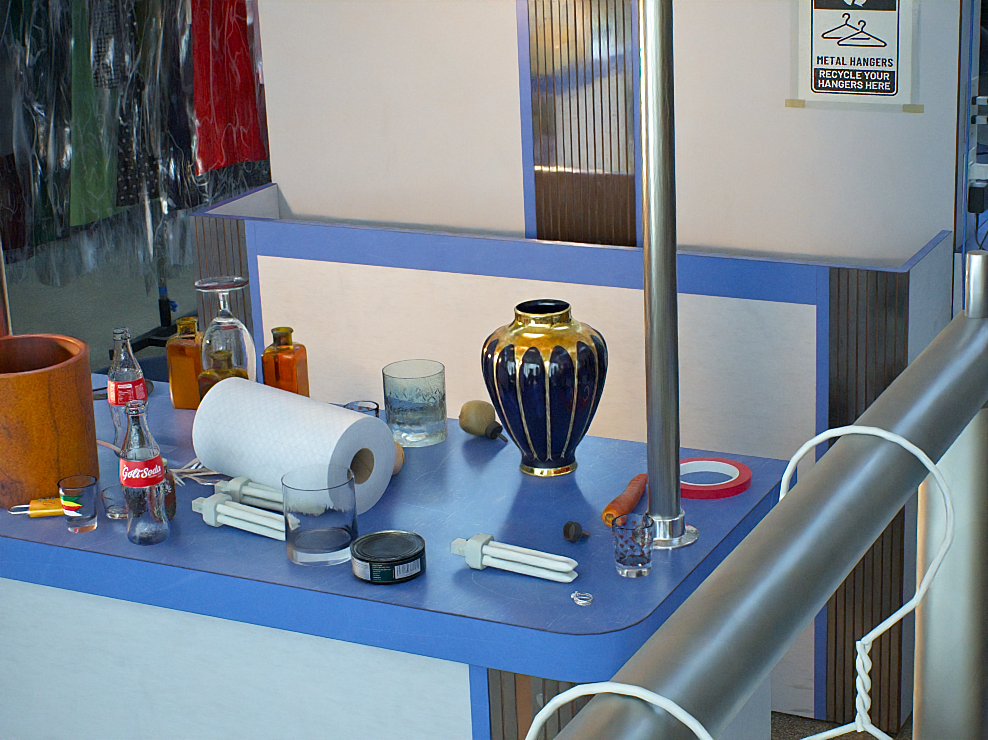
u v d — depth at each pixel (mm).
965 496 677
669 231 2227
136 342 6000
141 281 7174
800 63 3784
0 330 2718
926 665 702
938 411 611
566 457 2560
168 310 6127
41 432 2512
